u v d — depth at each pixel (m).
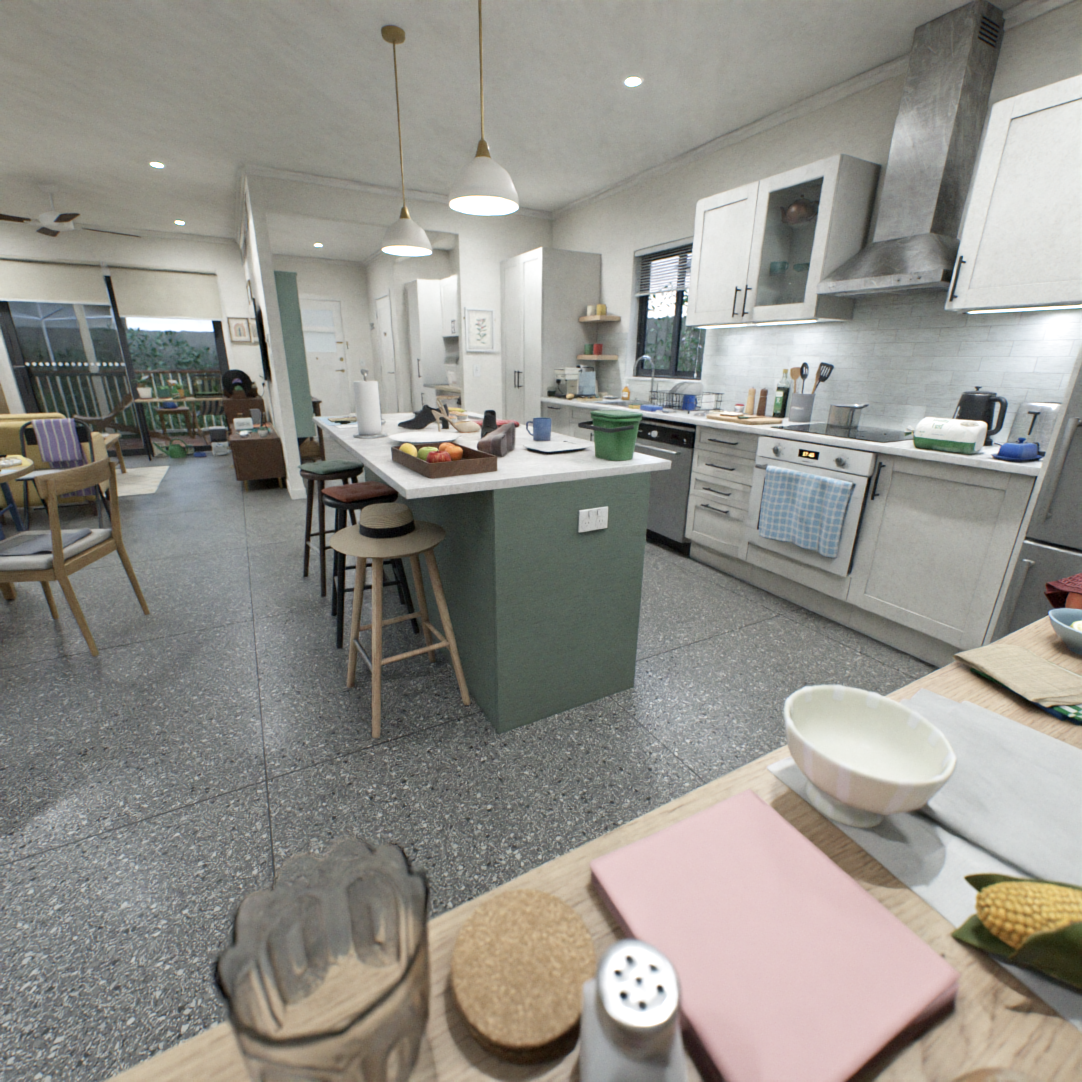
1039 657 0.687
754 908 0.362
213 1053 0.298
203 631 2.520
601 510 1.773
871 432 2.619
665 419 3.392
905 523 2.268
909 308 2.629
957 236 2.426
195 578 3.113
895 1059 0.298
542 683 1.884
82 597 2.857
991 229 2.066
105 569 3.229
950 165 2.255
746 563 3.124
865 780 0.395
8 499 3.807
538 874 0.402
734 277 3.128
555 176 4.165
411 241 2.497
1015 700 0.615
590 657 1.961
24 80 2.777
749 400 3.414
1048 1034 0.310
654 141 3.473
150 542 3.697
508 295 5.056
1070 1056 0.300
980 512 2.027
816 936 0.344
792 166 3.052
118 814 1.516
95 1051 1.002
